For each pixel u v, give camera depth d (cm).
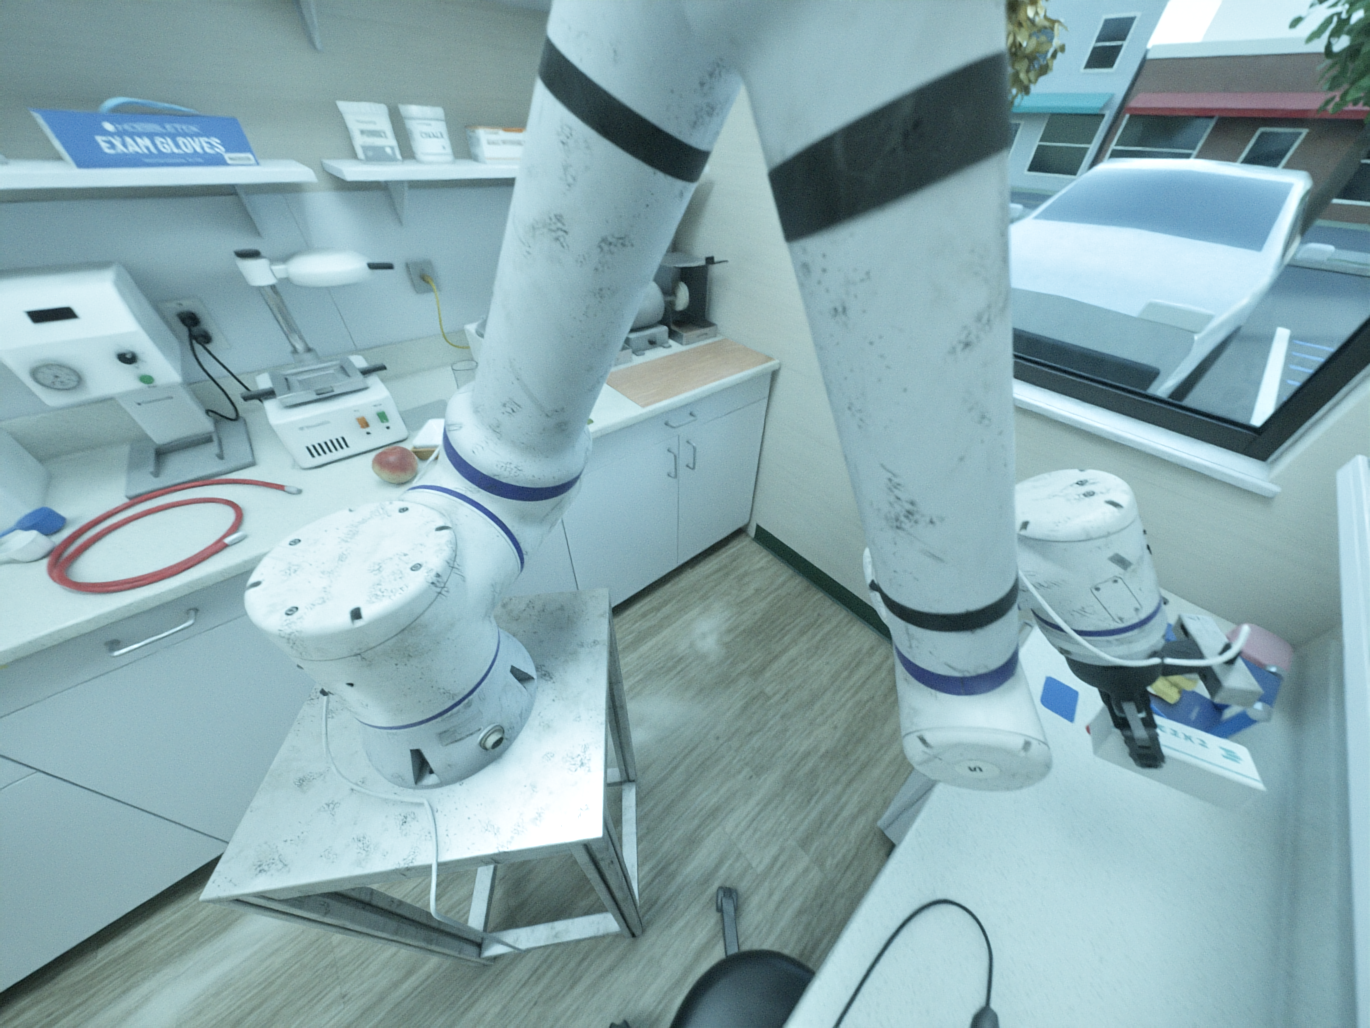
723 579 194.5
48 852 83.6
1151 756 44.0
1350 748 33.0
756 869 118.9
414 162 104.7
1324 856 55.8
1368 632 38.7
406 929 69.1
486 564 46.0
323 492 92.3
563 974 102.9
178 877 104.4
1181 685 70.0
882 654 169.8
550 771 51.9
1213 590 95.3
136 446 98.6
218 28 84.1
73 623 67.5
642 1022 97.9
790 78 14.5
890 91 13.7
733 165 139.5
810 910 113.1
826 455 159.8
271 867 44.4
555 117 26.7
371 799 49.1
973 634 28.0
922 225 15.6
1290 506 82.2
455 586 41.2
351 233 110.0
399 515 43.0
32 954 91.2
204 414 101.7
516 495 47.3
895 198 15.1
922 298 17.0
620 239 30.9
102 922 97.6
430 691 42.8
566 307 34.0
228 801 103.1
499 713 51.6
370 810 48.3
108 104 73.6
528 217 30.8
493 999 99.5
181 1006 96.9
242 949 103.8
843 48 13.4
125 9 77.2
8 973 89.9
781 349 155.3
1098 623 39.4
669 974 103.6
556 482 48.2
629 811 115.9
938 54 13.2
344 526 41.5
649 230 31.4
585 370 39.4
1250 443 88.6
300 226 103.6
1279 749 70.3
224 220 95.7
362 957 103.6
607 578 157.2
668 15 22.8
